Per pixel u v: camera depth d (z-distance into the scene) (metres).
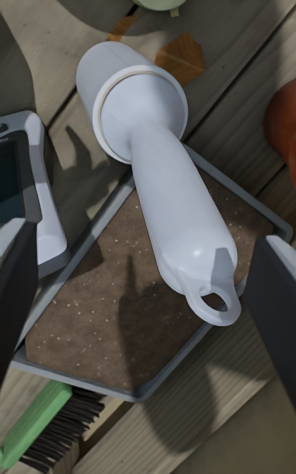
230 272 0.128
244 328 0.433
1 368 0.051
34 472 0.520
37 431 0.425
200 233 0.124
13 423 0.464
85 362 0.390
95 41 0.291
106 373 0.405
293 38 0.329
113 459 0.486
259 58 0.330
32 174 0.228
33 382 0.441
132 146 0.183
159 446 0.443
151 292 0.370
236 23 0.311
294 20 0.322
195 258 0.122
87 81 0.240
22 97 0.296
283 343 0.058
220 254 0.123
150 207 0.145
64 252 0.198
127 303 0.368
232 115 0.348
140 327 0.387
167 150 0.162
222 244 0.124
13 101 0.296
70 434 0.443
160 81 0.202
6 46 0.278
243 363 0.412
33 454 0.447
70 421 0.433
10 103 0.296
